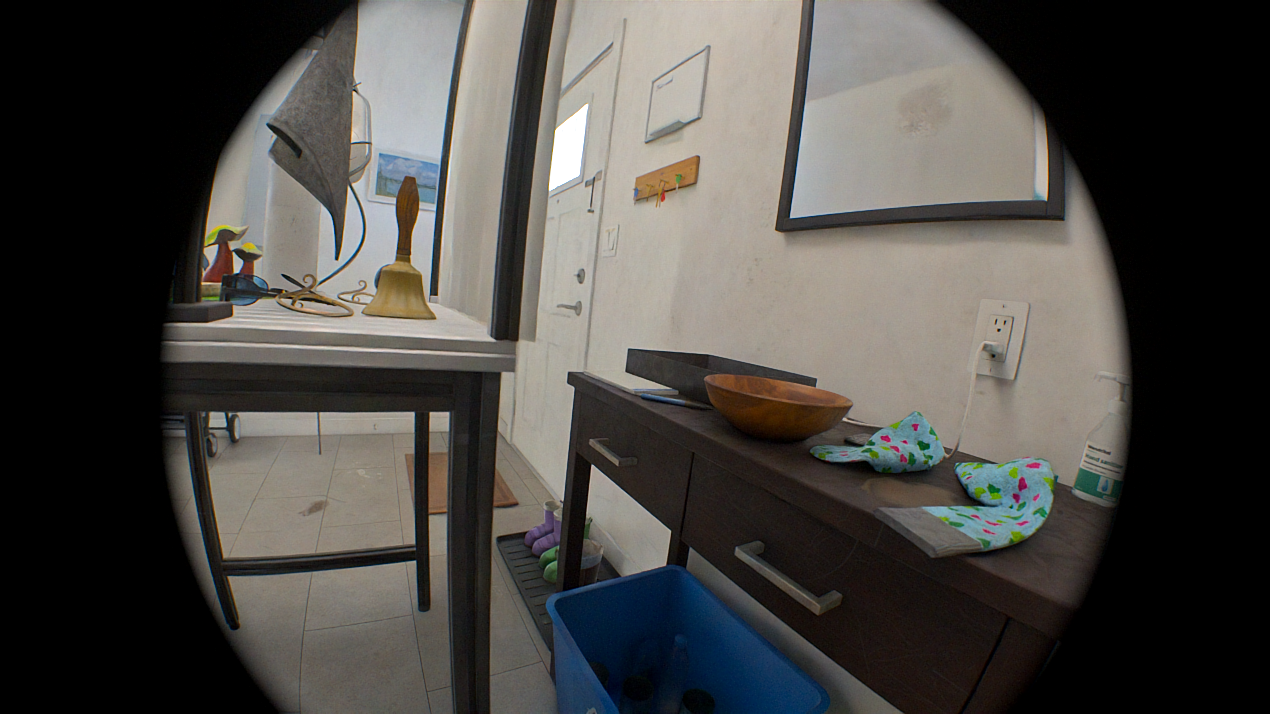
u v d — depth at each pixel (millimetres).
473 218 635
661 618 1098
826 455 476
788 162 883
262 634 938
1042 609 231
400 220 446
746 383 661
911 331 696
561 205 2060
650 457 652
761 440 538
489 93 599
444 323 445
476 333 376
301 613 1061
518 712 915
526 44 295
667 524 613
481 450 361
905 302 704
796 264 899
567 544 935
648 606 1067
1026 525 303
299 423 2322
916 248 685
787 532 434
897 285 716
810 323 871
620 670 1050
